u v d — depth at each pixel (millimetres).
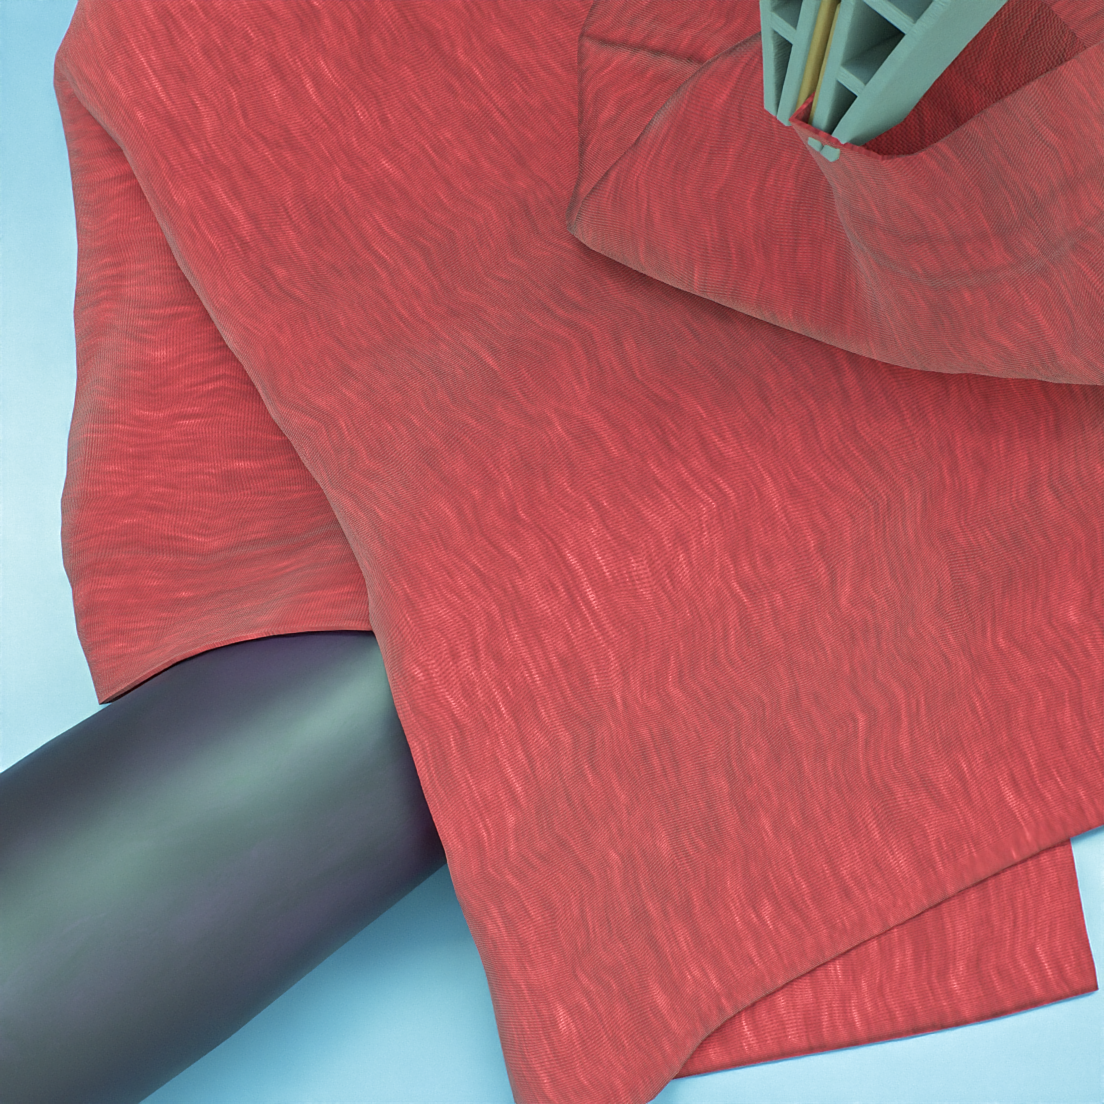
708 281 379
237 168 410
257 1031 409
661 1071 397
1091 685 406
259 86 413
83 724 388
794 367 381
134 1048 373
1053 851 410
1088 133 365
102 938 369
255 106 413
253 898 374
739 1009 403
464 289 401
